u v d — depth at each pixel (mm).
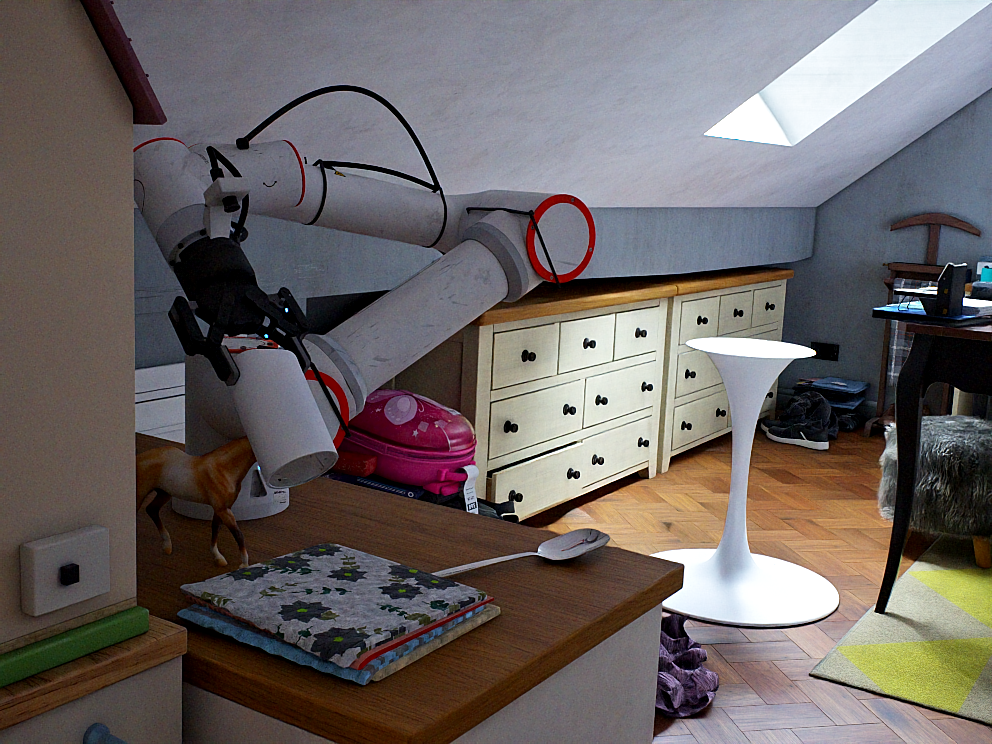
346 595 1115
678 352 4658
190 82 1998
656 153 3707
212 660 1027
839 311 5887
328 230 2798
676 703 2545
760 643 2991
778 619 3120
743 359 3162
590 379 4039
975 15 4110
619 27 2682
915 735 2525
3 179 825
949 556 3756
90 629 929
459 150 2872
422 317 1407
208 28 1882
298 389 1148
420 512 1495
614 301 4065
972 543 3908
